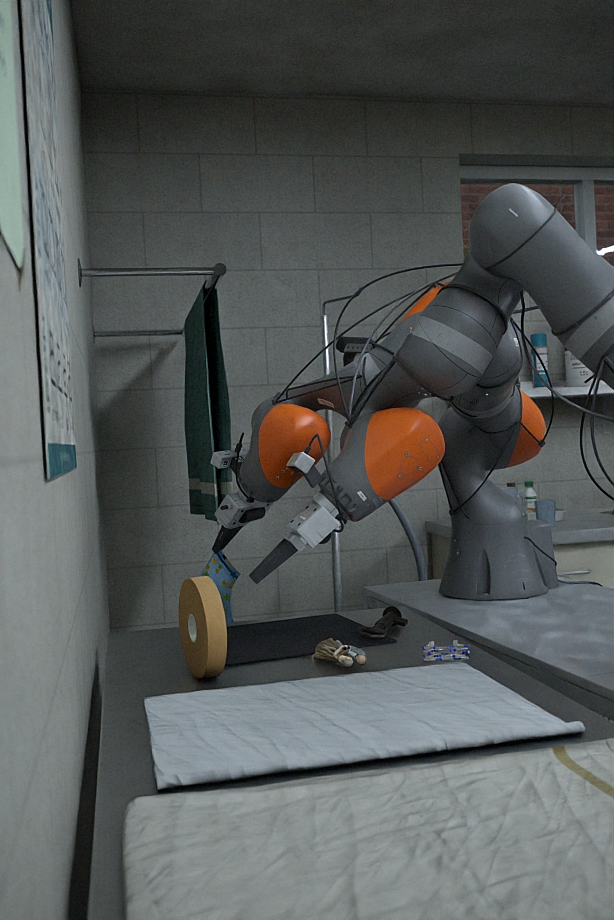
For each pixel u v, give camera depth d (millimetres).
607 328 1319
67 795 849
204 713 1191
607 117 3421
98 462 2721
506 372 1590
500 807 844
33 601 642
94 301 3039
